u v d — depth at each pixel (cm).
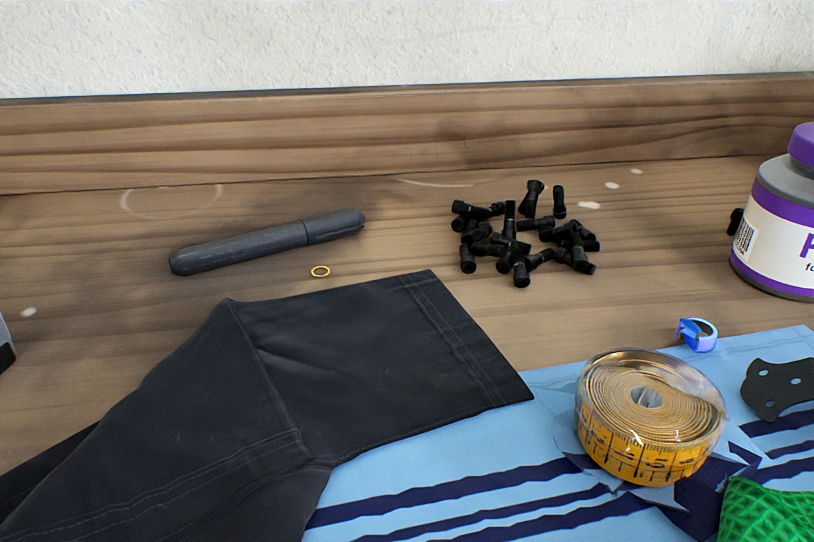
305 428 29.5
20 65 46.4
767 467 28.5
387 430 29.6
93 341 35.2
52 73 47.0
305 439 28.8
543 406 31.3
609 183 52.8
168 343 35.2
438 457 28.7
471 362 33.7
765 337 36.3
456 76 51.8
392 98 49.7
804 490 27.5
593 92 52.1
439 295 38.9
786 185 37.1
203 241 44.1
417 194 50.6
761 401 31.0
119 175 49.7
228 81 49.3
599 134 54.3
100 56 46.9
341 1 47.4
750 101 54.8
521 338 36.0
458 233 45.6
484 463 28.4
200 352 32.2
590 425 28.2
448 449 29.1
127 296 38.7
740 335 36.4
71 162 48.6
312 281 40.3
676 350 35.2
